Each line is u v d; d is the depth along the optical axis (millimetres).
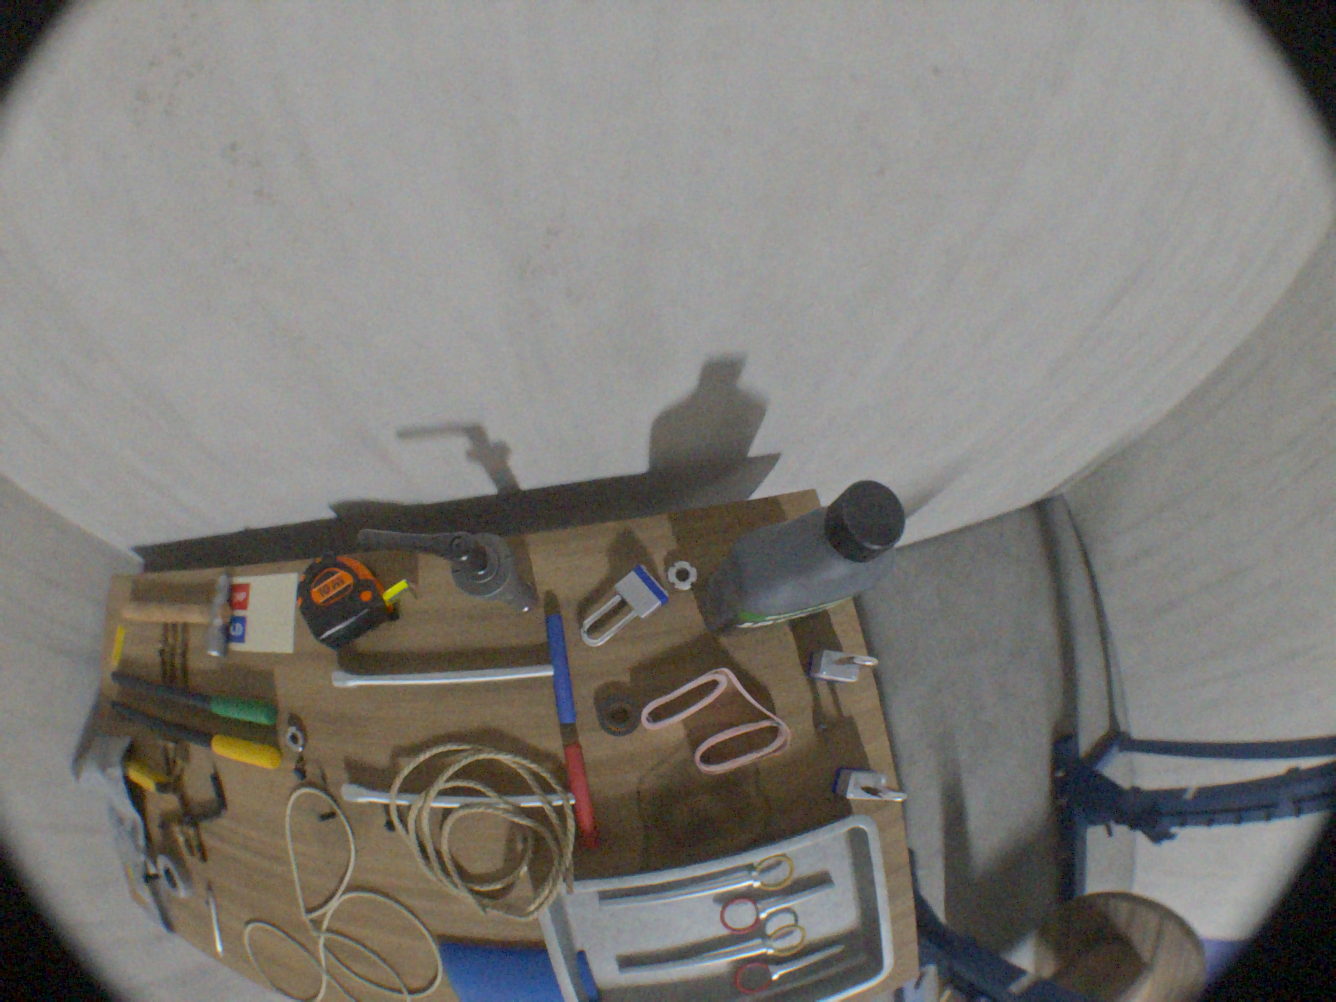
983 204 215
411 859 249
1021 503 1363
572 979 182
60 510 220
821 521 223
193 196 106
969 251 257
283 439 304
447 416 341
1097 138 136
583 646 368
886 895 216
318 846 232
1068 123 135
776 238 244
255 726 282
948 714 1061
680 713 332
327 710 310
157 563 458
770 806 299
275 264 170
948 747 1005
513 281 240
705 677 339
